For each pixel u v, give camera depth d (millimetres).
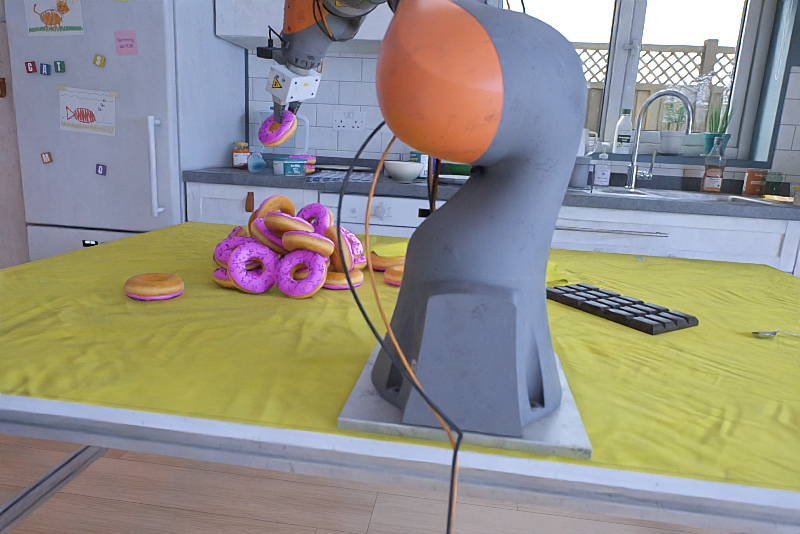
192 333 876
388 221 1957
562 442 579
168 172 1959
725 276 1509
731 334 1011
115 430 660
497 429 580
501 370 566
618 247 1875
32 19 1907
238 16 2143
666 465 572
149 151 1888
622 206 1826
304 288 1070
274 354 809
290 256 1111
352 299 1108
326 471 620
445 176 2133
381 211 1930
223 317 959
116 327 885
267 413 636
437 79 544
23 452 1816
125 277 1183
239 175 1979
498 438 583
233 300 1060
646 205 1815
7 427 670
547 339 655
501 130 577
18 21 1915
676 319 1024
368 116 2475
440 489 604
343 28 1221
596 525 1606
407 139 599
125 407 633
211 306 1016
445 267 610
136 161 1966
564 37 597
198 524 1525
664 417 677
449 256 609
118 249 1451
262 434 610
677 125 2370
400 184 1909
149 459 1814
